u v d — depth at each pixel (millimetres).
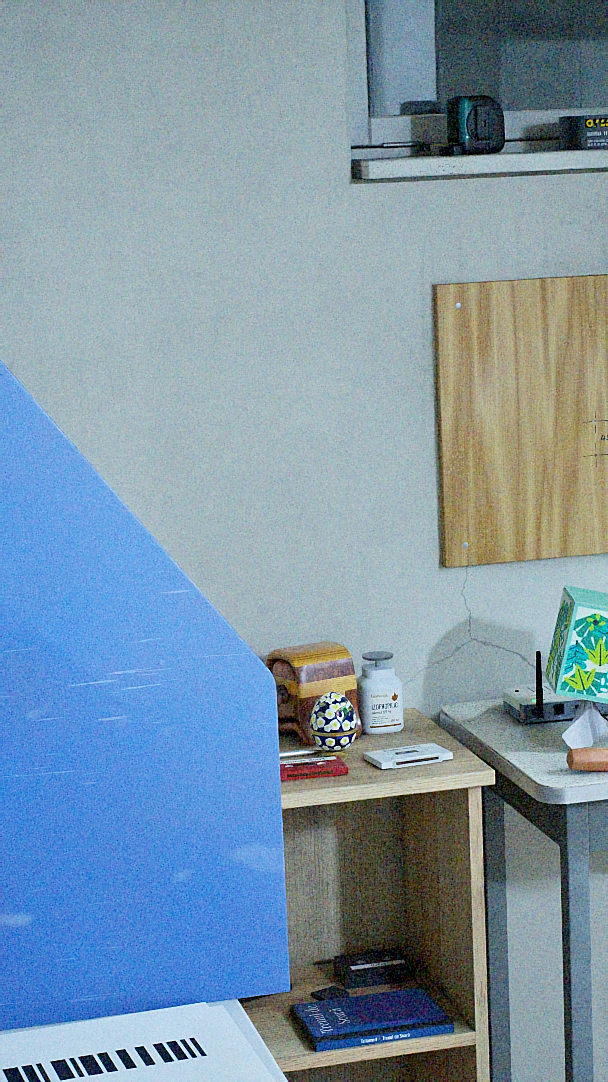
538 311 3160
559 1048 3378
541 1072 3377
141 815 752
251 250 3063
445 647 3228
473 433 3166
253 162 3044
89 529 731
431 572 3204
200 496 3102
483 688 3252
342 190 3081
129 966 759
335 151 3070
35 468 724
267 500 3127
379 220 3101
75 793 745
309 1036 2957
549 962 3350
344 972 3139
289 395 3110
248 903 766
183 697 749
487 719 3134
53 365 3023
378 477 3161
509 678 3260
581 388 3195
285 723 3083
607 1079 3407
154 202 3020
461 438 3163
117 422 3057
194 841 758
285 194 3062
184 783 754
